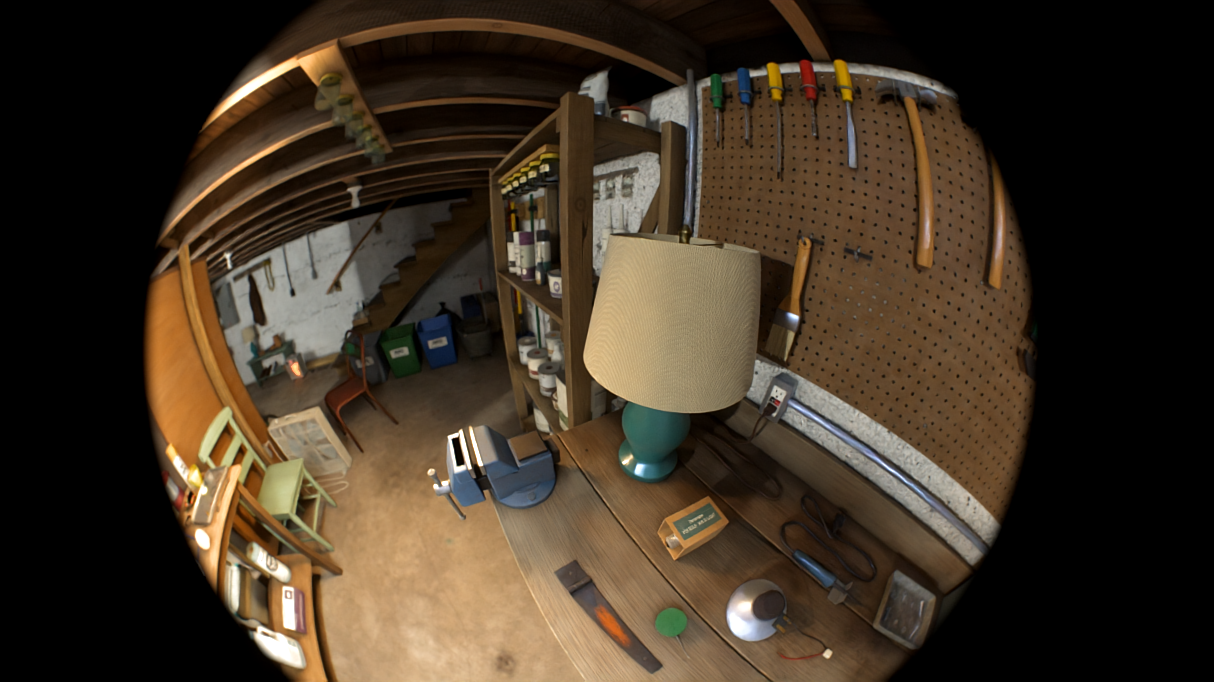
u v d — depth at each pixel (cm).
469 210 242.9
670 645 21.2
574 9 23.1
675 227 64.6
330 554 67.7
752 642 18.0
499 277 126.2
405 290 240.8
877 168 18.5
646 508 45.6
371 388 212.9
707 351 28.3
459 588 79.9
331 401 129.7
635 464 52.7
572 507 46.0
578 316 60.9
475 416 192.4
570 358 65.1
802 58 20.9
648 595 29.8
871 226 24.2
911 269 19.4
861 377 32.1
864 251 27.0
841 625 12.5
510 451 46.3
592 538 40.1
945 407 15.0
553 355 123.6
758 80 29.7
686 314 27.4
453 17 15.5
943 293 14.3
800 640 14.5
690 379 29.4
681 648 20.4
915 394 21.4
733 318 27.4
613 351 33.5
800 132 28.0
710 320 27.2
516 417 194.3
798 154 30.8
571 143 41.8
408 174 126.7
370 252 256.8
